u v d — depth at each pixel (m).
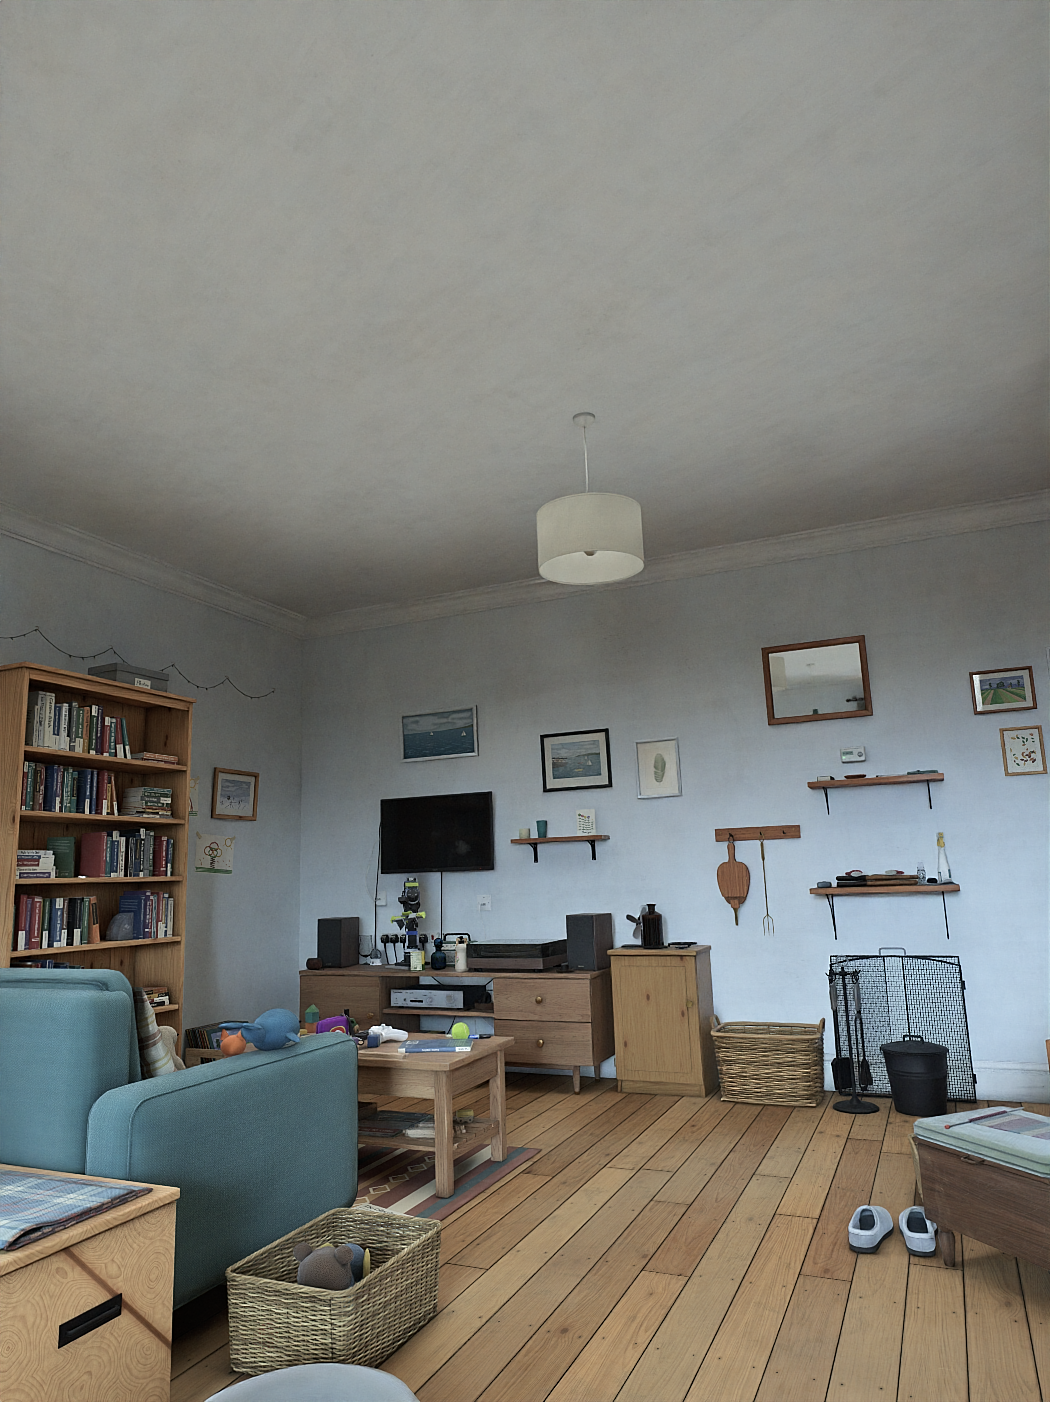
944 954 4.261
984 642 4.396
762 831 4.661
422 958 4.873
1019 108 2.120
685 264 2.625
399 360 3.061
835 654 4.649
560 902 5.062
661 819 4.903
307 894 5.747
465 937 4.914
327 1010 5.005
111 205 2.328
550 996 4.504
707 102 2.075
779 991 4.529
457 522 4.462
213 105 2.041
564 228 2.464
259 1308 1.975
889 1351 1.993
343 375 3.141
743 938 4.637
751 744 4.771
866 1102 4.028
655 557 5.031
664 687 5.010
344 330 2.886
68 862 4.035
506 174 2.268
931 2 1.852
